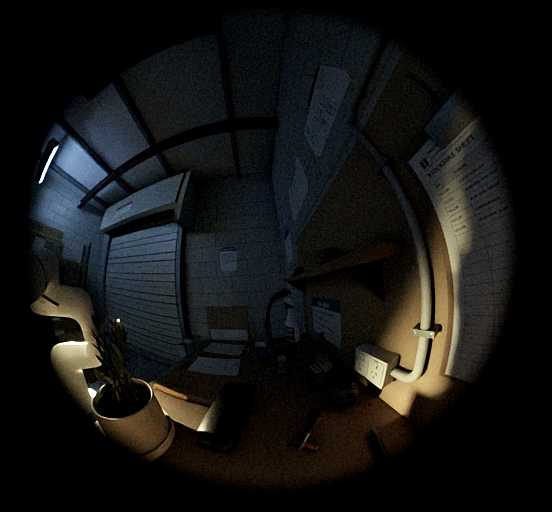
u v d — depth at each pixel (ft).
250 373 1.171
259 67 1.507
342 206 1.142
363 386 0.541
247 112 3.330
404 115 0.212
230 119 3.310
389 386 0.314
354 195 0.931
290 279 2.060
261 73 1.741
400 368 0.316
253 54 1.022
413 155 0.266
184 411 0.345
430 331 0.212
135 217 4.639
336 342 1.244
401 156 0.337
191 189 5.357
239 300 5.151
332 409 0.416
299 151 2.306
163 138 3.208
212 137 4.164
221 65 1.148
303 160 2.214
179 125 2.993
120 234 5.428
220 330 4.484
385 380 0.324
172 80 1.109
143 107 1.431
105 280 4.286
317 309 1.925
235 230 5.951
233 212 6.188
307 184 2.234
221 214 6.136
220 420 0.317
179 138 3.063
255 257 5.670
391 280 0.609
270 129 4.277
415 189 0.362
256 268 5.548
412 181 0.366
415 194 0.371
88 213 3.359
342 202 1.130
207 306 4.957
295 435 0.244
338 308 1.300
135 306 4.213
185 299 4.949
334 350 1.257
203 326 4.705
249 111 3.297
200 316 4.824
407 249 0.483
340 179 1.076
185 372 0.947
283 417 0.433
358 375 0.683
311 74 0.784
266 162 6.217
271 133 4.492
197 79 1.454
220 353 1.710
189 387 0.688
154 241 5.451
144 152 3.106
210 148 4.717
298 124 1.952
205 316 4.850
